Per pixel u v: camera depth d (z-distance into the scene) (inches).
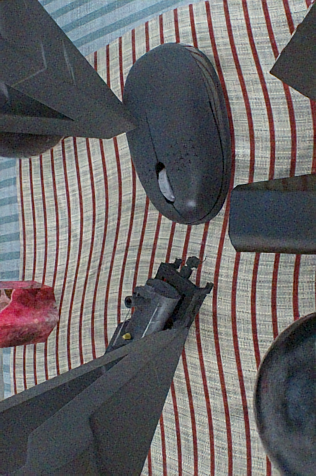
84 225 15.19
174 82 11.76
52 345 15.79
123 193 14.36
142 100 12.04
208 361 12.59
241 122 12.30
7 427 4.37
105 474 3.56
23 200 16.79
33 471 2.94
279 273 11.61
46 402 4.60
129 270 14.14
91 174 15.10
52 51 4.40
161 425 13.33
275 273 11.66
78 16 15.69
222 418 12.31
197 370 12.76
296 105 11.51
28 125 5.24
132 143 12.36
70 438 3.29
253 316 11.94
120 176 14.44
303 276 11.28
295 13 11.57
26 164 16.76
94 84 5.00
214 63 12.77
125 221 14.28
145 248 13.84
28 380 16.34
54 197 15.96
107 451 3.69
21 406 4.47
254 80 12.13
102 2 15.13
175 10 13.49
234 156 12.37
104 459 3.62
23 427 4.45
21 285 15.34
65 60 4.57
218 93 12.17
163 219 13.53
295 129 11.51
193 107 11.70
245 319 12.05
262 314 11.81
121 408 4.00
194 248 12.94
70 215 15.54
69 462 2.92
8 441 4.36
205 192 11.81
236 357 12.15
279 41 11.78
